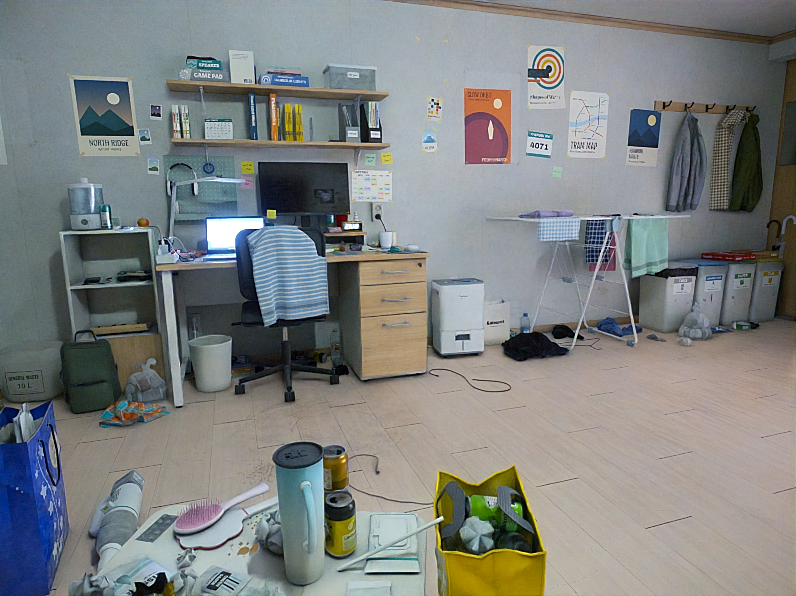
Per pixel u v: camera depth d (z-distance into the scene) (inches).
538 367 120.78
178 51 110.84
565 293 153.60
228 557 41.20
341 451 45.16
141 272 110.79
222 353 107.29
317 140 123.24
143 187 113.00
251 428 89.85
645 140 153.69
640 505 65.14
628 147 152.15
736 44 158.72
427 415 94.18
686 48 153.01
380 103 126.60
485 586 34.84
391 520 43.89
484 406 97.95
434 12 127.17
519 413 94.40
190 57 105.64
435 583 52.28
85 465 77.73
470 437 84.98
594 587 51.38
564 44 139.96
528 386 108.30
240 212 120.33
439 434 86.29
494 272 144.68
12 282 108.08
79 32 104.65
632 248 132.83
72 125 106.89
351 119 124.26
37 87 103.92
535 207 145.46
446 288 124.72
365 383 111.78
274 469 75.62
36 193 106.84
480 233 141.26
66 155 107.43
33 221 107.48
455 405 98.67
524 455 78.60
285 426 90.45
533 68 138.15
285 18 116.55
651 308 153.74
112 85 107.93
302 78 112.78
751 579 52.11
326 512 40.36
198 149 115.26
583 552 56.55
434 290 131.18
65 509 59.96
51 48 103.60
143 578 38.37
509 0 128.47
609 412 94.19
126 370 106.32
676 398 100.36
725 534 59.21
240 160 118.46
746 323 151.69
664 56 150.98
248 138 118.23
